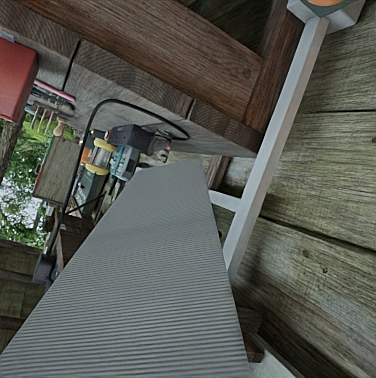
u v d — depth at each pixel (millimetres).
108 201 1537
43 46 358
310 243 414
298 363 384
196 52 467
